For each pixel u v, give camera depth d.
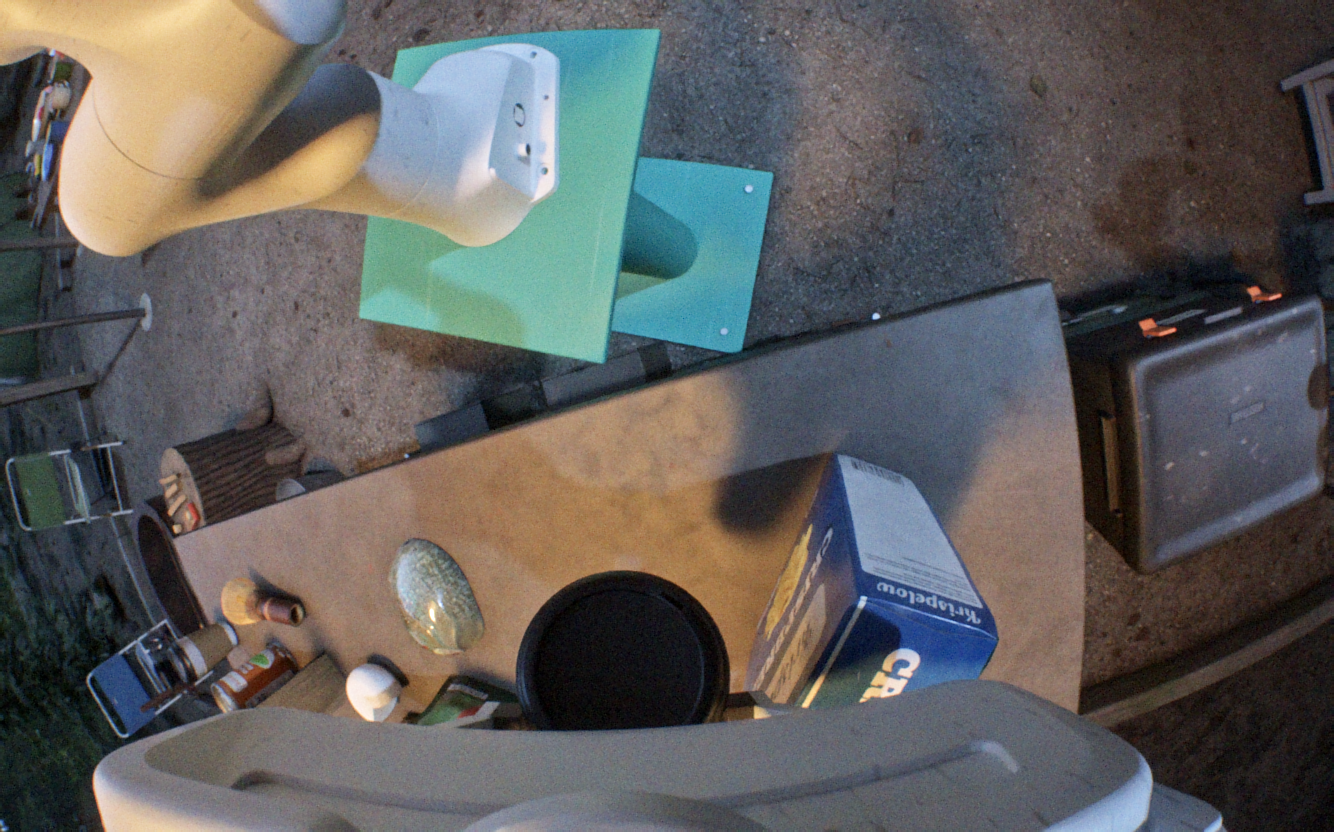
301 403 1.664
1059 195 0.986
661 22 1.109
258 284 1.613
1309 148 0.687
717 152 1.162
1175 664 1.081
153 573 1.733
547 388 0.674
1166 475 0.552
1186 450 0.536
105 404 2.297
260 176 0.243
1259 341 0.469
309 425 1.675
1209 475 0.531
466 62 0.384
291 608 0.466
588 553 0.369
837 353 0.299
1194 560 1.052
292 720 0.091
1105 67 0.861
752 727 0.104
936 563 0.186
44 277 2.424
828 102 1.074
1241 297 0.584
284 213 1.512
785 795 0.076
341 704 0.476
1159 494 0.559
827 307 1.187
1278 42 0.628
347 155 0.272
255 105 0.168
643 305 1.275
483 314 0.519
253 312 1.648
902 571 0.172
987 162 1.016
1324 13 0.495
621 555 0.363
